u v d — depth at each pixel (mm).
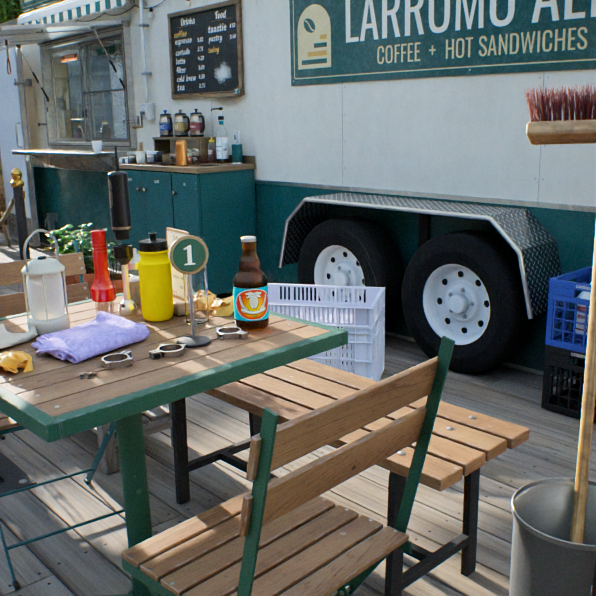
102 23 5359
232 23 4599
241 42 4570
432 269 3486
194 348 1507
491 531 2165
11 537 2183
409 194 3827
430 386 1225
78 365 1417
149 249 1663
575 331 3052
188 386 1323
